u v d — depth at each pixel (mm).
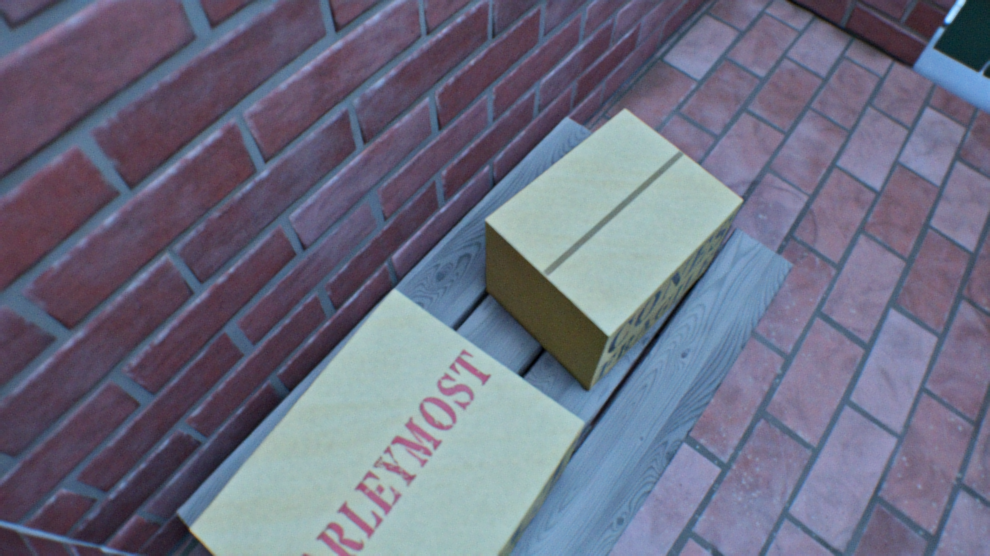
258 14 474
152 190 481
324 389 604
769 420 935
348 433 584
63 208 423
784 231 1106
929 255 1091
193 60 448
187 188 511
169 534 787
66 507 591
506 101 900
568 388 822
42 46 351
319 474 564
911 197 1156
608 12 1012
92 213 446
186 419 690
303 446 576
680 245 731
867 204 1144
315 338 831
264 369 768
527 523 678
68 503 591
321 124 611
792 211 1129
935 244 1103
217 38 456
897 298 1045
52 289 449
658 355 847
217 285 611
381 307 650
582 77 1077
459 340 634
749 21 1396
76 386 520
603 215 749
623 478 765
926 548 841
